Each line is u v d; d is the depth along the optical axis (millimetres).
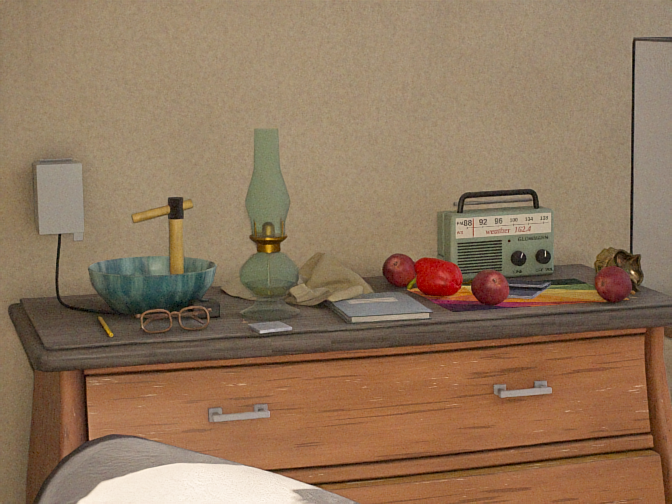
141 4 3171
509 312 2954
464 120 3386
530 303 3033
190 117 3229
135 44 3179
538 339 2988
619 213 3513
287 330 2820
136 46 3180
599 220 3502
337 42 3289
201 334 2800
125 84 3185
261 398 2852
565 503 2953
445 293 3090
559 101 3438
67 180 3067
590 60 3444
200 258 3275
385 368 2903
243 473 904
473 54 3371
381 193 3360
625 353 3051
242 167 3272
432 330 2874
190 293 2961
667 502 3050
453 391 2942
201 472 904
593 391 3029
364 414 2893
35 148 3155
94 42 3157
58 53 3142
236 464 924
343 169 3330
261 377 2850
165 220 3245
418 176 3376
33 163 3099
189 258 3122
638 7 3457
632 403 3051
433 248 3408
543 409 2995
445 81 3363
